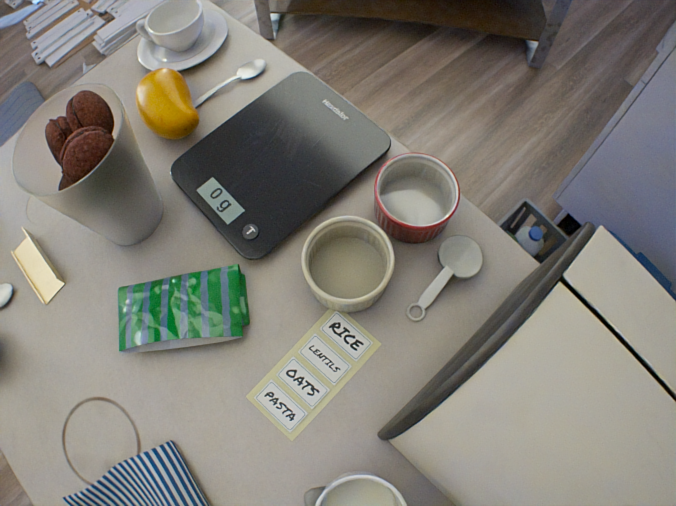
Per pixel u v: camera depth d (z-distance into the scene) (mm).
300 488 410
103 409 436
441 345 457
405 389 442
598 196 1184
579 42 1814
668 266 1108
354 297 467
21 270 493
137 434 427
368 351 456
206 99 571
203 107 566
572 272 304
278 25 1841
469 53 1768
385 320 467
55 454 417
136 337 431
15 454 414
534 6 1672
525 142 1609
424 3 1661
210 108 565
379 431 420
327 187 500
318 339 459
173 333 430
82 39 1862
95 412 435
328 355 454
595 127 1639
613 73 1750
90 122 359
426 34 1808
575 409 284
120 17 1801
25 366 451
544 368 294
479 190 1540
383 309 471
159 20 581
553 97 1689
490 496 326
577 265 305
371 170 527
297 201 495
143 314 443
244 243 479
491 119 1646
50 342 461
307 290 479
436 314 468
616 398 278
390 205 503
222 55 599
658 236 1077
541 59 1684
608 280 301
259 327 466
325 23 1838
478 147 1601
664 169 926
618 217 1168
